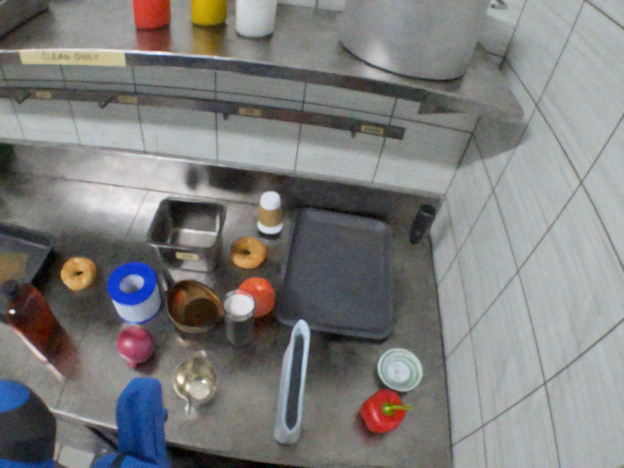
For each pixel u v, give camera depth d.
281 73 0.550
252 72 0.551
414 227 0.898
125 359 0.739
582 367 0.437
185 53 0.535
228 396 0.760
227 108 0.900
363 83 0.553
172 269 0.937
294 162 1.020
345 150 0.982
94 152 1.007
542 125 0.609
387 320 0.906
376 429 0.707
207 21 0.600
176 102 0.893
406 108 0.883
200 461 1.247
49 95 0.878
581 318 0.459
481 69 0.640
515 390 0.581
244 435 0.713
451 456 0.749
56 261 0.898
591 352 0.426
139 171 1.049
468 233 0.877
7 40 0.543
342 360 0.845
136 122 0.953
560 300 0.512
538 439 0.489
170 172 1.047
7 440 0.233
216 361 0.805
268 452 0.698
